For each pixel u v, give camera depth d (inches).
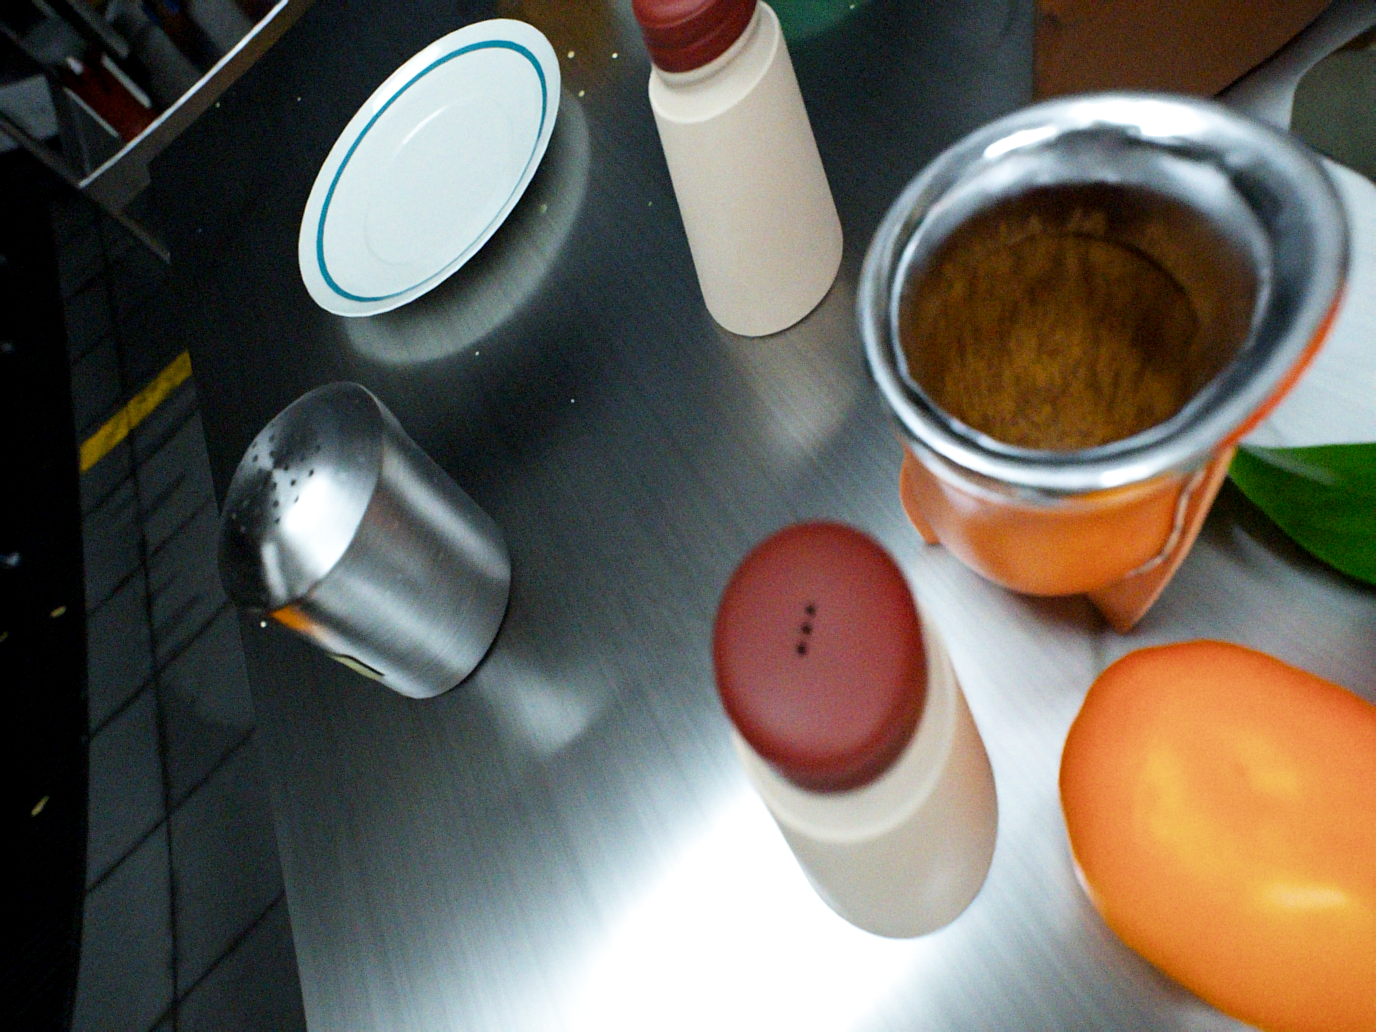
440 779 10.87
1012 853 7.80
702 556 10.59
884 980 7.80
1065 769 6.70
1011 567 6.93
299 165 20.13
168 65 62.47
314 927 10.75
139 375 85.38
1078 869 6.60
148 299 91.77
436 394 14.26
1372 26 8.99
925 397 6.05
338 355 16.02
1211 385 5.29
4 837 62.65
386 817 10.99
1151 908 5.91
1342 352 8.53
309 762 11.96
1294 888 5.48
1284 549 7.96
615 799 9.70
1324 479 7.79
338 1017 10.06
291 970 47.77
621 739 10.00
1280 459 8.00
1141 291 7.02
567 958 9.16
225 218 20.59
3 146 104.83
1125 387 7.83
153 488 75.44
